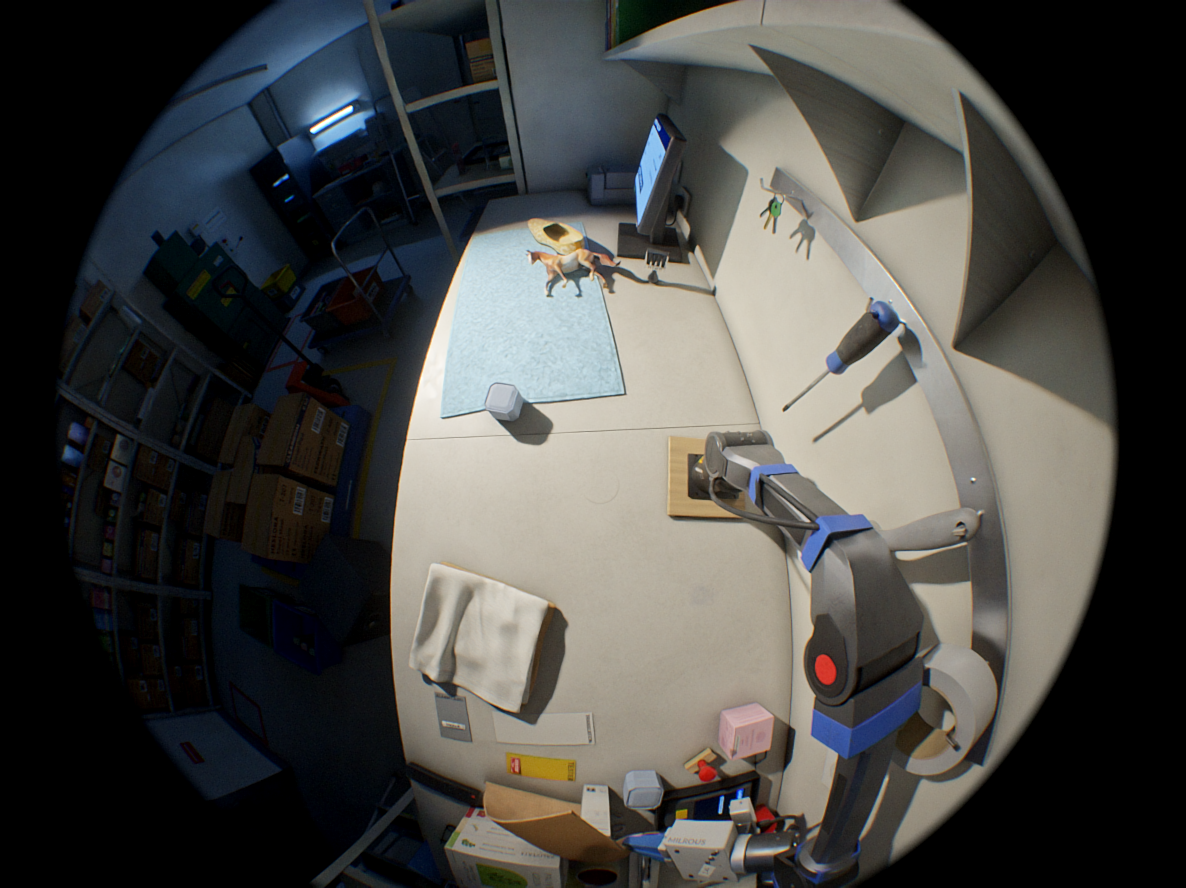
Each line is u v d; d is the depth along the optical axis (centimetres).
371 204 256.2
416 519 47.7
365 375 175.0
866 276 21.7
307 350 193.8
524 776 28.0
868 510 25.6
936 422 15.6
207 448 126.9
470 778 27.1
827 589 14.8
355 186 217.5
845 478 30.2
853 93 8.3
